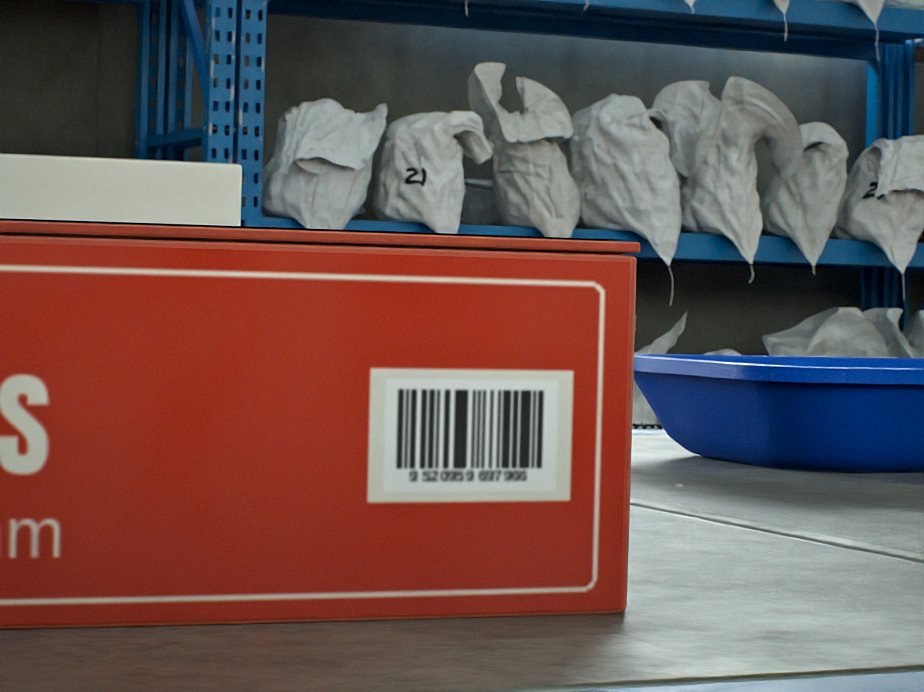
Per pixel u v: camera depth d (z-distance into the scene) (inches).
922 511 20.48
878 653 11.96
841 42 240.21
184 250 12.27
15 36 208.36
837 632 12.71
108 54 215.06
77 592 12.11
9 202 22.74
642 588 14.51
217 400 12.36
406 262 12.73
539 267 13.02
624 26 230.27
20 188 22.78
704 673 11.20
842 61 246.99
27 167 22.80
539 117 200.23
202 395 12.32
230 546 12.41
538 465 13.05
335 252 12.59
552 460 13.08
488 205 217.40
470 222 216.86
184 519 12.31
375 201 200.52
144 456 12.22
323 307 12.56
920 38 234.32
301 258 12.50
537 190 200.96
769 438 24.87
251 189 192.28
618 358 13.21
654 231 203.78
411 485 12.77
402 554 12.77
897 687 10.89
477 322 12.89
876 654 11.93
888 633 12.71
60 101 210.21
